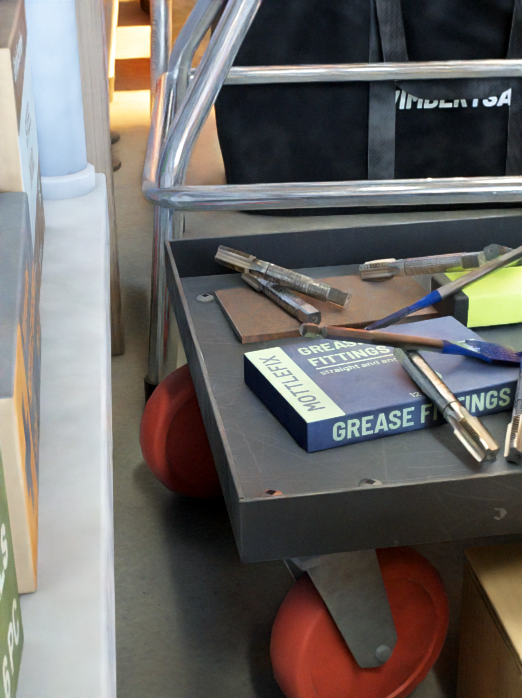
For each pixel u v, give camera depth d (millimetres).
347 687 652
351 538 572
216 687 700
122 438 961
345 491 562
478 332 779
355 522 569
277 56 1339
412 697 689
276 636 637
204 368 677
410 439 659
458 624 747
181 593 780
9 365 429
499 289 775
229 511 598
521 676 570
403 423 662
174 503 875
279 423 678
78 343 629
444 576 791
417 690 694
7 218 569
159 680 707
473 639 644
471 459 639
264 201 939
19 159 609
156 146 1043
